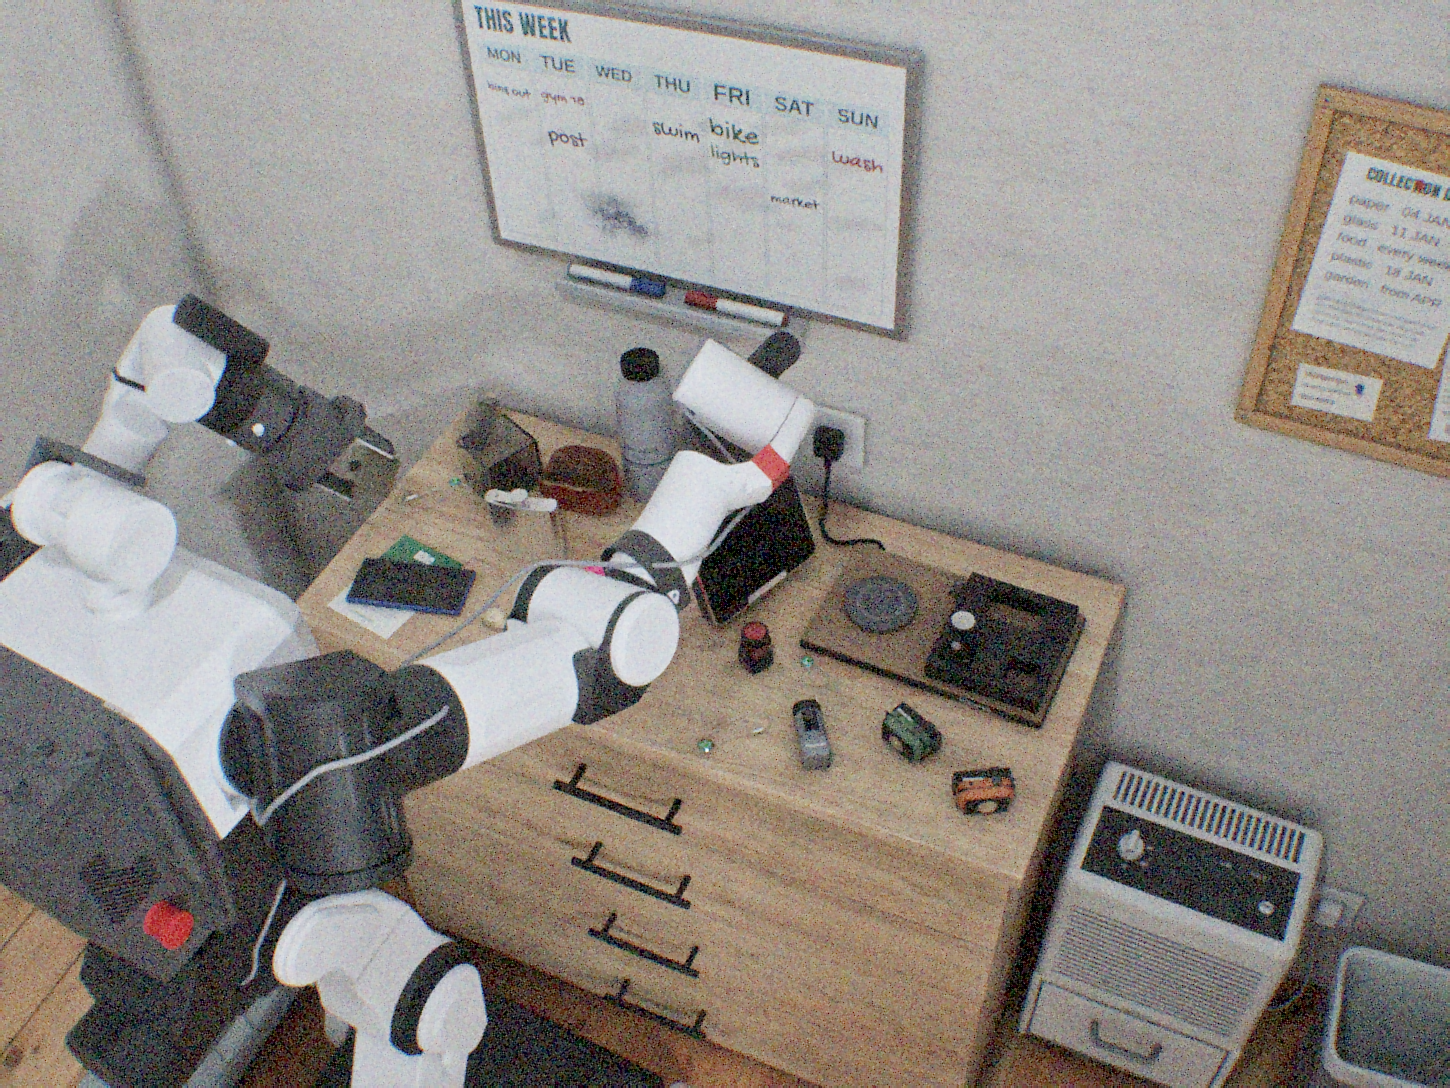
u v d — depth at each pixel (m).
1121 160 1.368
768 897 1.735
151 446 1.383
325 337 2.106
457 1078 1.781
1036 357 1.579
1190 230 1.388
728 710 1.617
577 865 1.801
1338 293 1.350
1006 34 1.329
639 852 1.798
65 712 0.974
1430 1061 2.054
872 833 1.510
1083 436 1.627
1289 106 1.255
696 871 1.768
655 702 1.629
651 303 1.686
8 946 1.860
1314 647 1.692
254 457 2.380
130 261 1.983
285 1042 2.227
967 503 1.779
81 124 1.821
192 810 1.007
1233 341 1.453
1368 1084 1.834
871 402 1.732
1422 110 1.187
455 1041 1.627
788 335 1.278
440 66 1.652
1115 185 1.390
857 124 1.456
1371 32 1.175
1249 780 1.906
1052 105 1.360
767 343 1.275
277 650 1.046
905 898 1.599
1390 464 1.469
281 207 1.946
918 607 1.695
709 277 1.688
